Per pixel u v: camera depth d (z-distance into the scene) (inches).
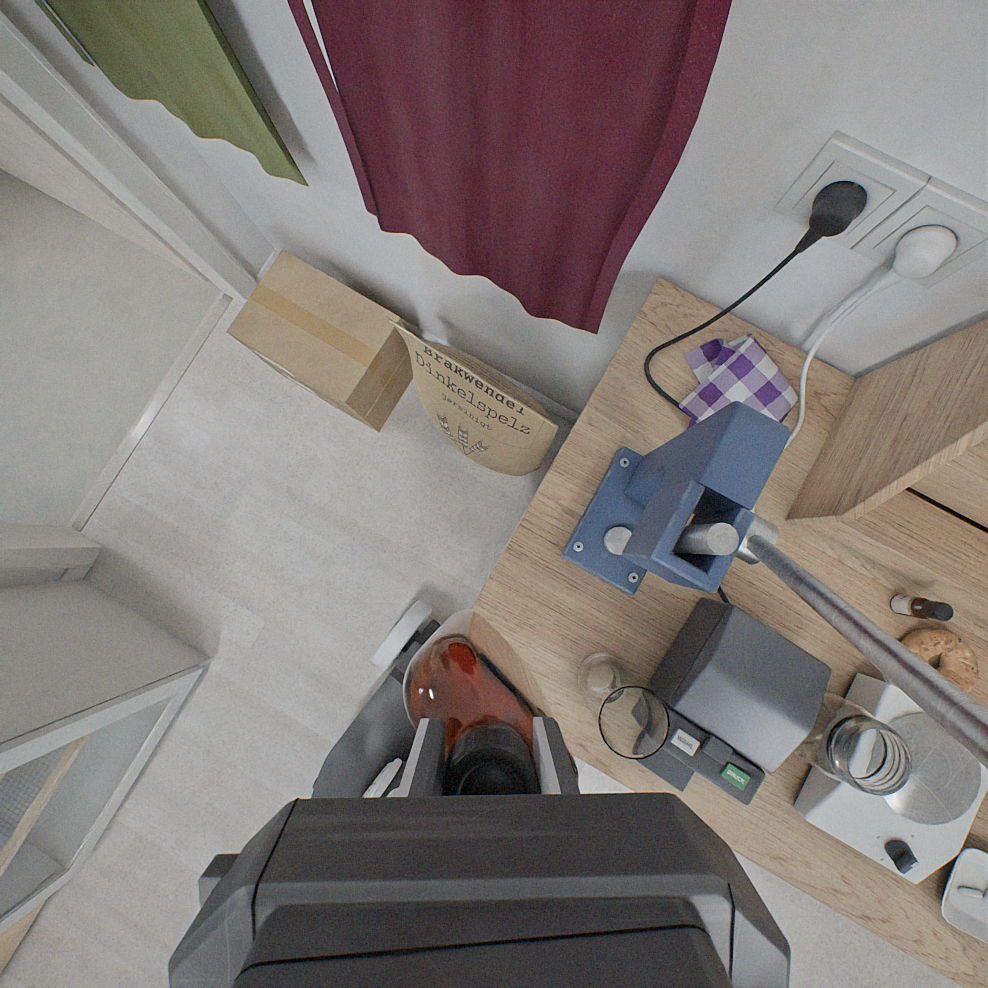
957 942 21.10
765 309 23.64
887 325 20.74
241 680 52.60
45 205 59.00
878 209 16.13
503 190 22.83
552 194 20.57
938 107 13.24
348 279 51.65
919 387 18.91
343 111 22.43
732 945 3.44
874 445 19.63
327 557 53.90
